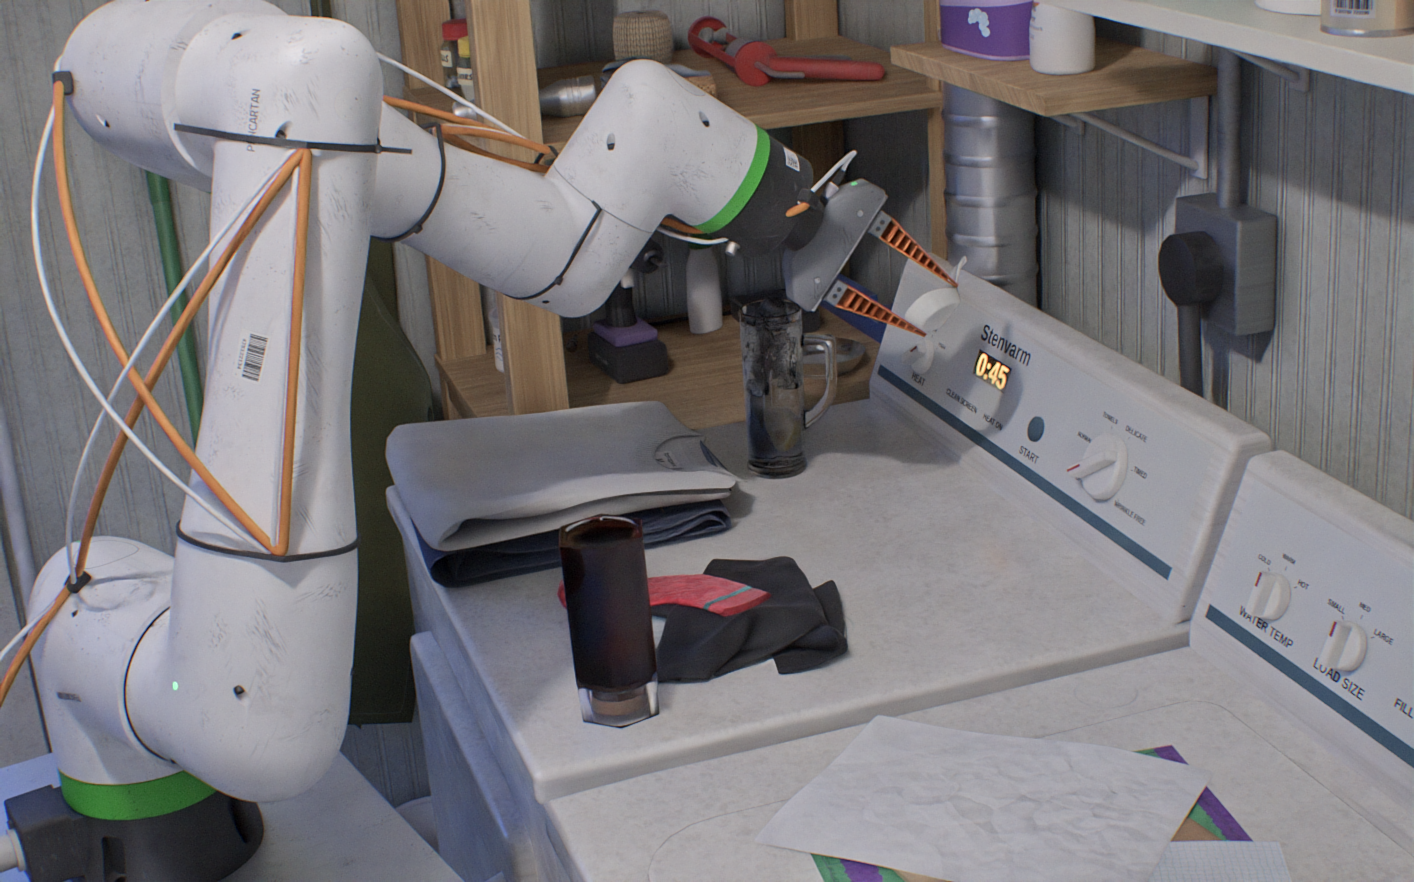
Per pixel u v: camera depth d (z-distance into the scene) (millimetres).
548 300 1643
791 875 1351
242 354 1218
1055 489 1876
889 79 2318
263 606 1232
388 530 2646
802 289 1734
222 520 1213
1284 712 1516
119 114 1282
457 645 1794
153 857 1416
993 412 2006
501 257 1574
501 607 1810
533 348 2162
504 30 2037
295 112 1185
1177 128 1878
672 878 1358
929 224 2487
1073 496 1845
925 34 2232
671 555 1897
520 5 2034
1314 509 1517
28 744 2617
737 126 1638
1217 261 1761
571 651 1715
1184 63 1816
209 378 1242
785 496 2019
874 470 2070
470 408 2432
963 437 2056
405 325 2627
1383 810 1382
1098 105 1723
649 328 2477
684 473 1937
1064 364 1898
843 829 1393
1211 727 1501
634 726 1580
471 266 1577
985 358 2039
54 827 1408
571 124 2186
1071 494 1849
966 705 1576
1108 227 2045
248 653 1236
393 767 2833
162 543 2610
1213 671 1599
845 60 2311
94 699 1331
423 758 2844
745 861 1372
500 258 1574
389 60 1616
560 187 1620
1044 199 2173
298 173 1187
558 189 1617
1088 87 1731
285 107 1184
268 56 1185
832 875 1343
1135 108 1947
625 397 2422
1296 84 1668
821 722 1588
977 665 1639
